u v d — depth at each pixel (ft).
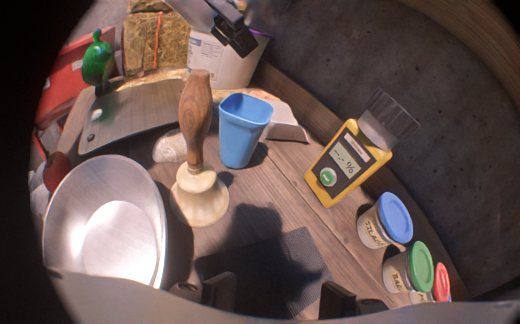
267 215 0.698
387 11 0.567
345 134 0.650
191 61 0.905
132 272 0.281
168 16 0.680
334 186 0.764
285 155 0.996
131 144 0.533
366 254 0.793
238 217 0.630
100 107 0.430
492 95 0.346
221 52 0.866
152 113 0.634
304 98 1.256
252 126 0.534
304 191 0.883
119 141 0.494
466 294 0.612
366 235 0.801
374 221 0.762
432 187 0.861
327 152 0.747
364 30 0.754
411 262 0.583
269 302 0.427
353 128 0.618
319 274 0.609
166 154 0.576
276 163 0.923
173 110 0.721
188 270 0.413
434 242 0.862
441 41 0.450
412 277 0.539
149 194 0.364
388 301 0.638
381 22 0.645
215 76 1.023
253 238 0.605
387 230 0.664
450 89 0.564
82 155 0.285
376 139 0.544
